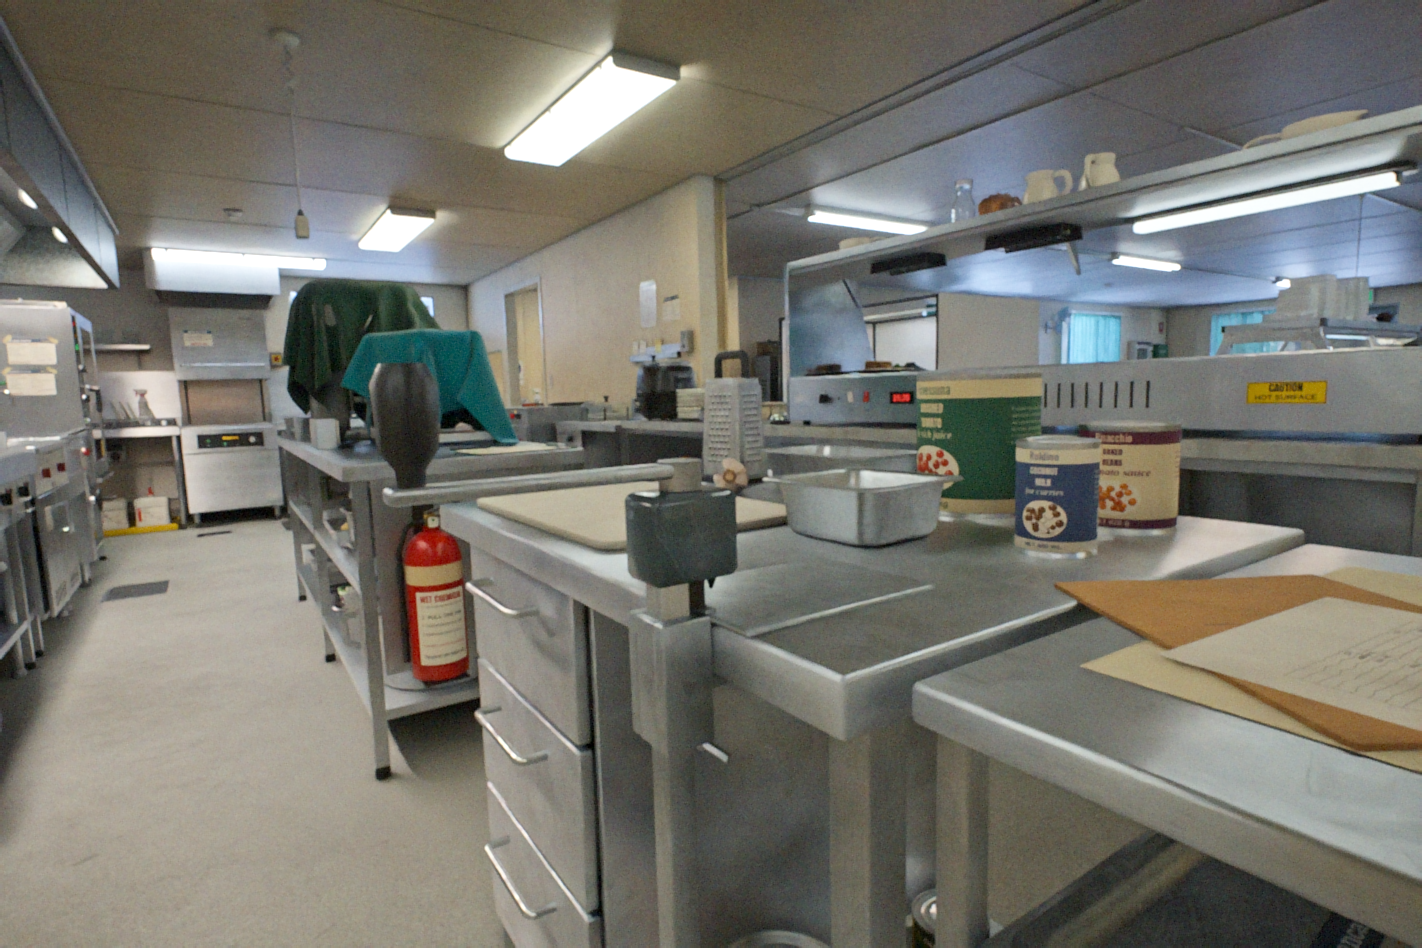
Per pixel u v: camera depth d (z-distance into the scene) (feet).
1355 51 9.616
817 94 10.516
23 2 7.557
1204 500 7.316
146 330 22.205
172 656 10.496
